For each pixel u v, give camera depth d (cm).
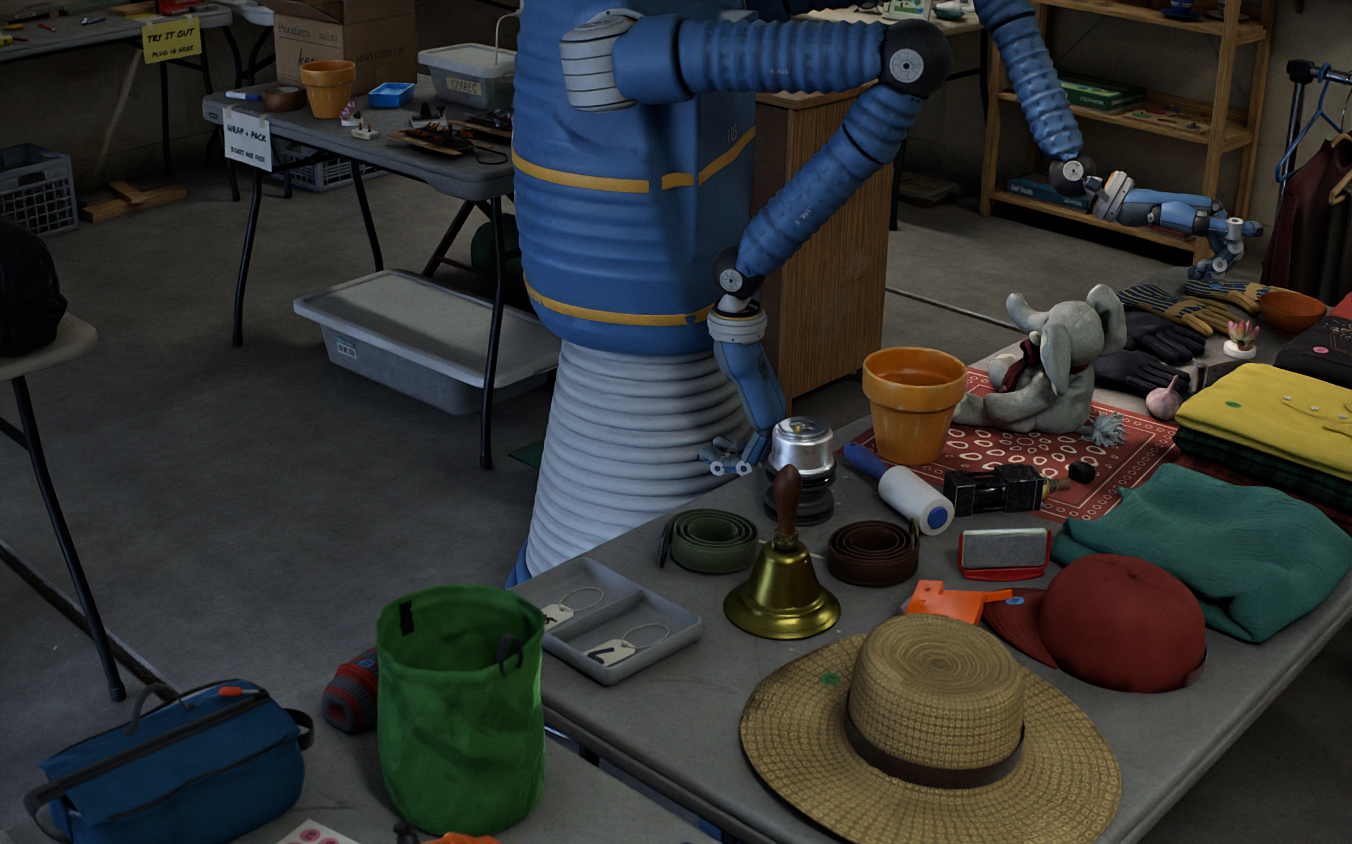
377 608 313.8
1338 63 496.7
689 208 238.9
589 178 234.2
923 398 203.0
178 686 285.7
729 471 238.9
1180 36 534.0
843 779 145.9
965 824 140.4
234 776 133.0
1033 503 198.5
